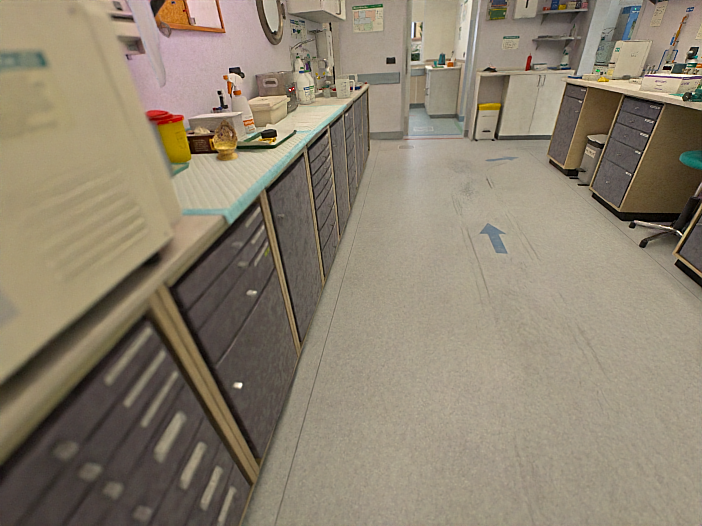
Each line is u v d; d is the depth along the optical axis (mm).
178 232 669
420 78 7214
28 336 345
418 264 2063
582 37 3832
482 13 3980
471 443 1111
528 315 1618
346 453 1110
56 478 380
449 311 1681
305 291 1416
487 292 1790
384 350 1489
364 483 1027
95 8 407
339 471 1062
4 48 310
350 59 4504
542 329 1533
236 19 1712
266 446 1033
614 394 1224
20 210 334
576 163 3150
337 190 2069
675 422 1113
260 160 1100
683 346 1387
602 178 2559
